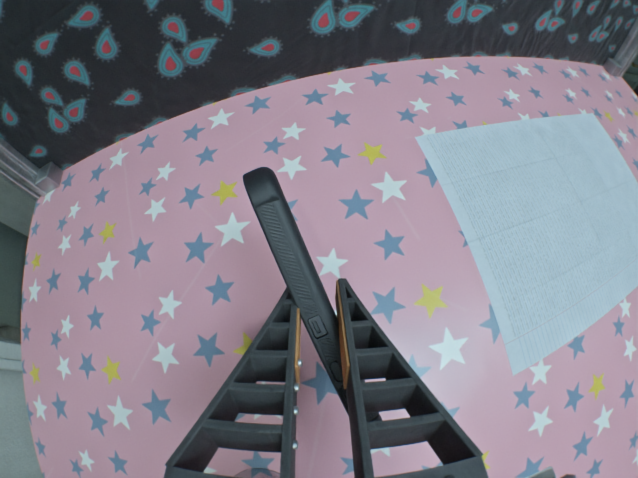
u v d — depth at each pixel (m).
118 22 0.223
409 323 0.252
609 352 0.203
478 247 0.273
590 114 0.337
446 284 0.262
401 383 0.086
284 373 0.103
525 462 0.179
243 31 0.297
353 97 0.366
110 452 0.214
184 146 0.361
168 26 0.256
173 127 0.380
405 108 0.352
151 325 0.271
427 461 0.199
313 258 0.285
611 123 0.329
